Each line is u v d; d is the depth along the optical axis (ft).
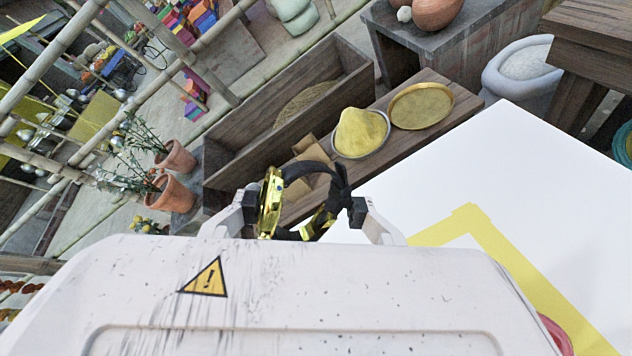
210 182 3.656
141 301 0.264
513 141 1.258
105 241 0.320
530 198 1.100
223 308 0.267
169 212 6.950
